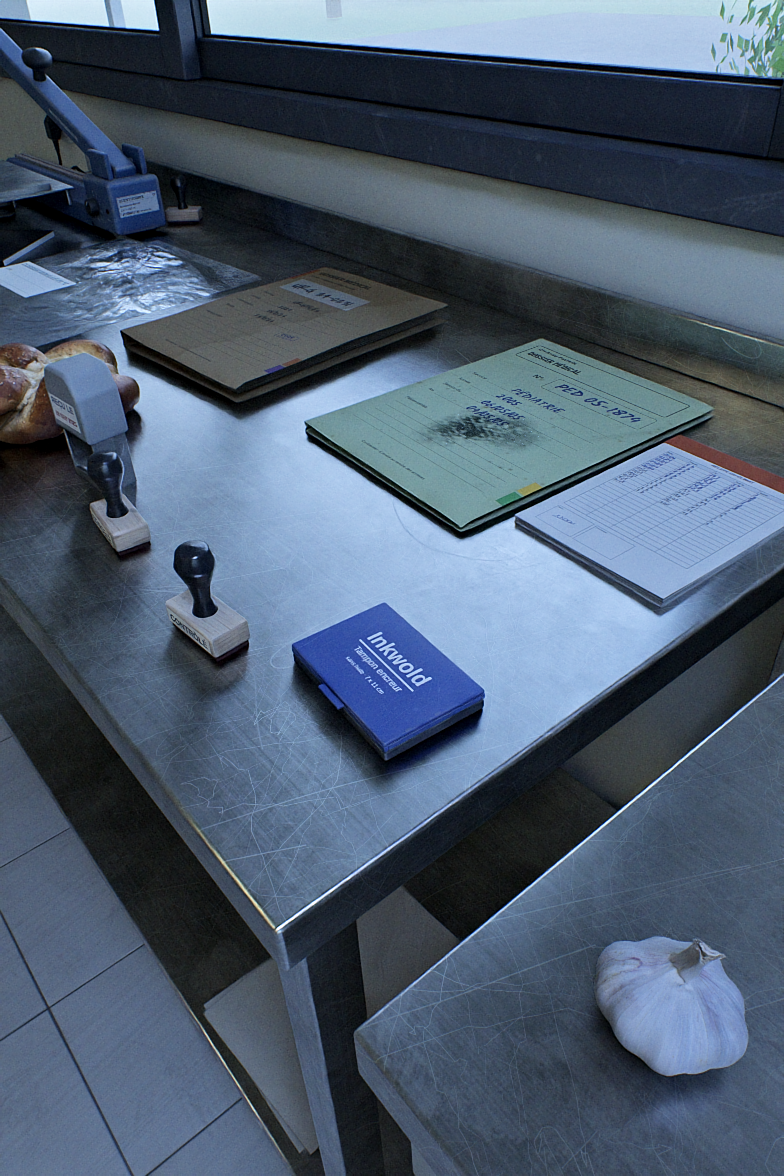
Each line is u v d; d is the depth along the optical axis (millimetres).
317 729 518
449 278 1123
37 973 1350
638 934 405
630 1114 343
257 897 428
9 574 661
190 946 1161
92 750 1453
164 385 936
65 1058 1244
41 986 1332
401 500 725
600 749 1332
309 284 1127
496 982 389
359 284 1117
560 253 995
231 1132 1158
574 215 958
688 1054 330
